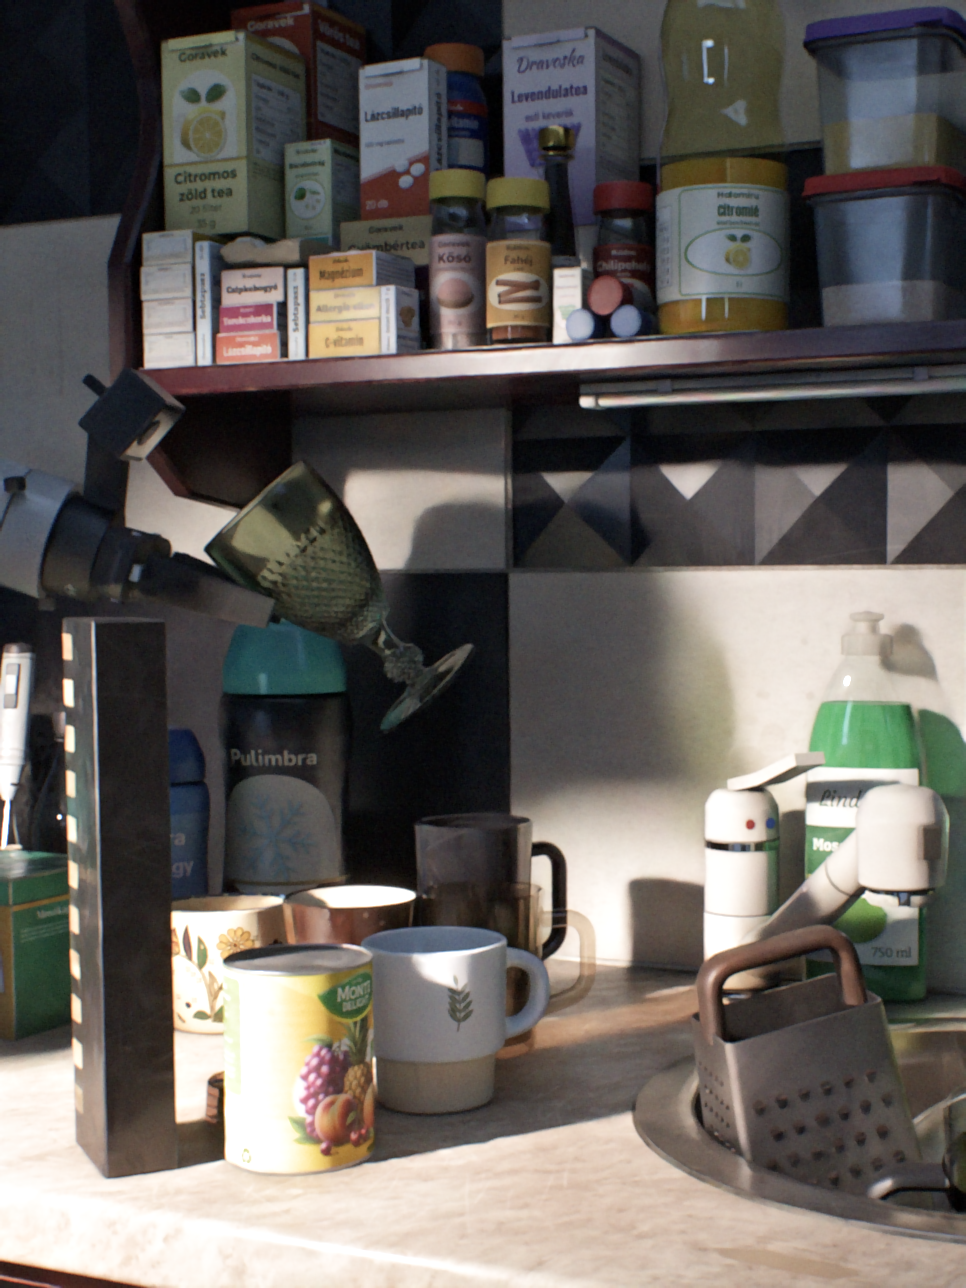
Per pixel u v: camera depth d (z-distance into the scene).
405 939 1.090
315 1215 0.872
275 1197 0.897
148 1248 0.879
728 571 1.376
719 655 1.383
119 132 1.575
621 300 1.194
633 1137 0.990
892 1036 1.206
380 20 1.471
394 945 1.085
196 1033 1.222
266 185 1.350
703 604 1.385
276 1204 0.887
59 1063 1.148
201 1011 1.210
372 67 1.331
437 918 1.241
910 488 1.321
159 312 1.329
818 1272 0.795
